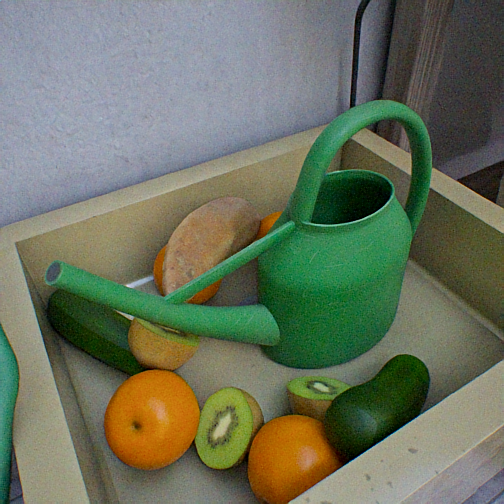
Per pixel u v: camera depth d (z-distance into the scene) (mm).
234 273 515
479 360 419
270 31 474
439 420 272
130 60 419
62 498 245
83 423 372
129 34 406
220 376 415
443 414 275
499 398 281
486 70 692
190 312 327
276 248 361
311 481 284
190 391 347
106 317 411
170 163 501
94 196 476
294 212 345
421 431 267
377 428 274
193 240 381
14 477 639
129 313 293
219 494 339
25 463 260
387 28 551
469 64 665
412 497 249
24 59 376
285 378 411
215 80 473
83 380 416
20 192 435
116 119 443
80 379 417
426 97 566
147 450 316
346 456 288
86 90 414
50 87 397
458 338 439
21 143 411
